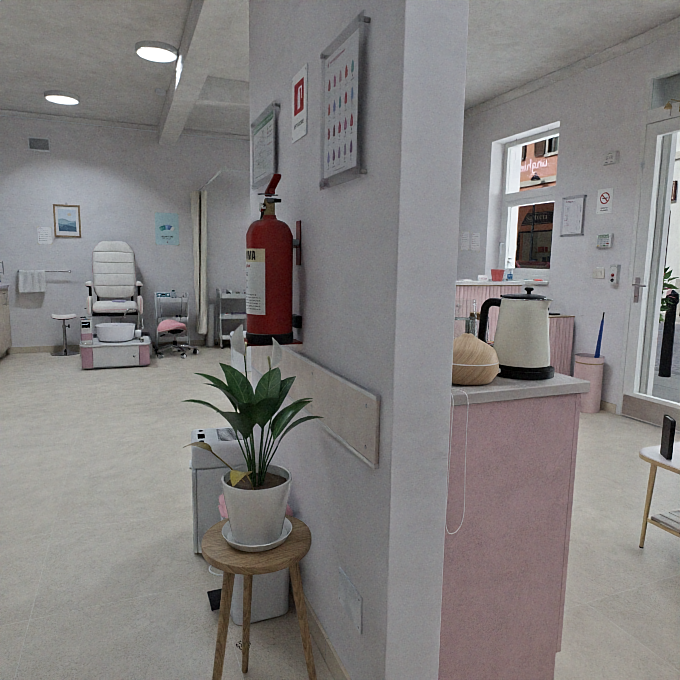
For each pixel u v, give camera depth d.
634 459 3.281
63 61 4.643
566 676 1.532
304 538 1.307
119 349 5.740
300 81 1.607
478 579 1.345
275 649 1.620
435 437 1.188
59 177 6.521
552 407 1.365
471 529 1.315
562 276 4.768
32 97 5.697
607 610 1.830
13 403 4.312
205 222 6.808
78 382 5.084
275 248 1.587
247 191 7.414
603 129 4.309
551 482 1.398
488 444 1.300
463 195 6.094
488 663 1.397
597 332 4.437
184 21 3.829
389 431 1.152
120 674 1.512
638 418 4.109
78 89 5.403
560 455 1.398
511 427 1.321
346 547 1.409
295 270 1.734
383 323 1.159
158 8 3.638
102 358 5.687
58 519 2.405
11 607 1.794
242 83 5.074
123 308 6.258
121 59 4.575
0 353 5.905
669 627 1.749
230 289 7.420
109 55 4.490
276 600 1.755
